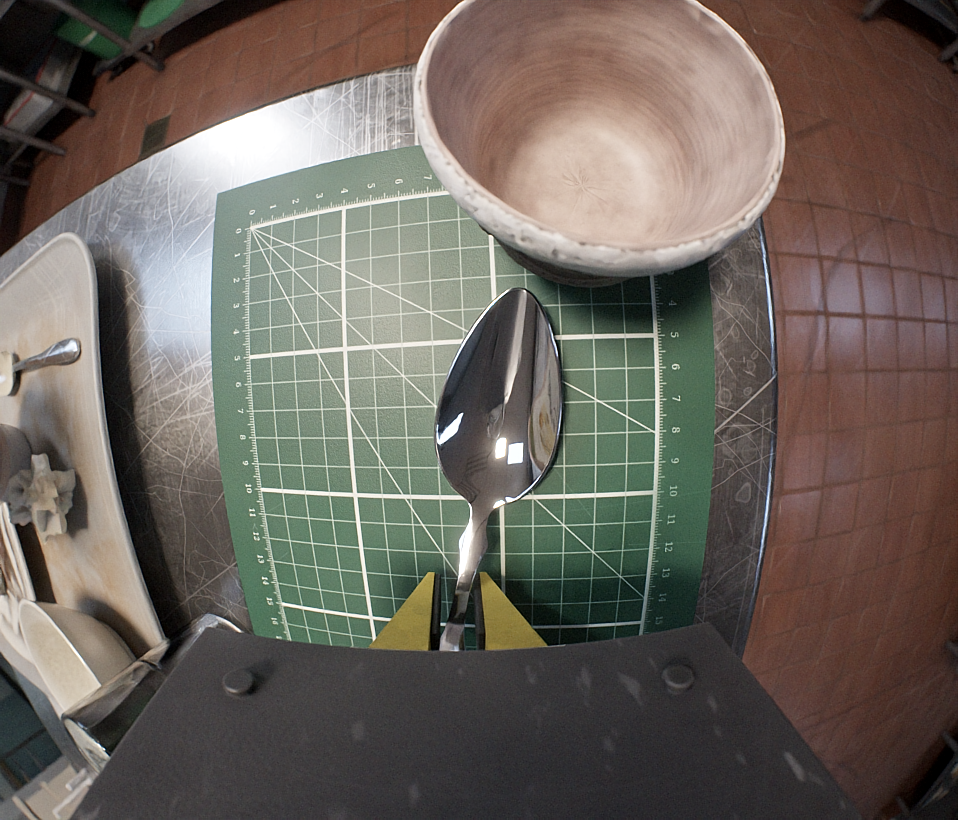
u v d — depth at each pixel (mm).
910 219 789
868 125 779
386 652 71
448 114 79
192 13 863
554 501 133
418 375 136
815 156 842
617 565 132
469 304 132
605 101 103
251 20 1052
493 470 131
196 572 162
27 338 172
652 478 128
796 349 912
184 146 146
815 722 955
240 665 62
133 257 154
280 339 142
